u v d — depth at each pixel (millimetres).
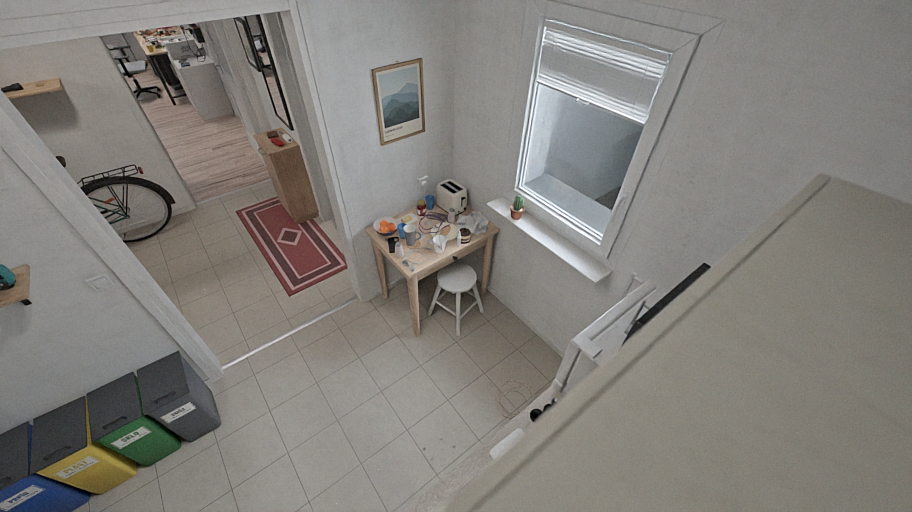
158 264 3488
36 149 1467
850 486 310
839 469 319
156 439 2186
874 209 579
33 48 2781
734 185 1436
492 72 2183
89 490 2101
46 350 1898
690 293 460
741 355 396
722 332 416
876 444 334
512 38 1969
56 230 1650
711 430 341
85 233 1711
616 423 345
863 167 1139
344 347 2880
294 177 3598
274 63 2972
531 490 306
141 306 2065
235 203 4162
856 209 579
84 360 2041
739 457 325
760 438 336
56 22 1314
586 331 1522
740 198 1438
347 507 2141
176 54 5313
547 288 2635
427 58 2276
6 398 1910
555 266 2467
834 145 1169
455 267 2870
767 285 466
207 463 2297
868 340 410
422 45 2209
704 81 1371
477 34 2151
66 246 1705
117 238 1898
